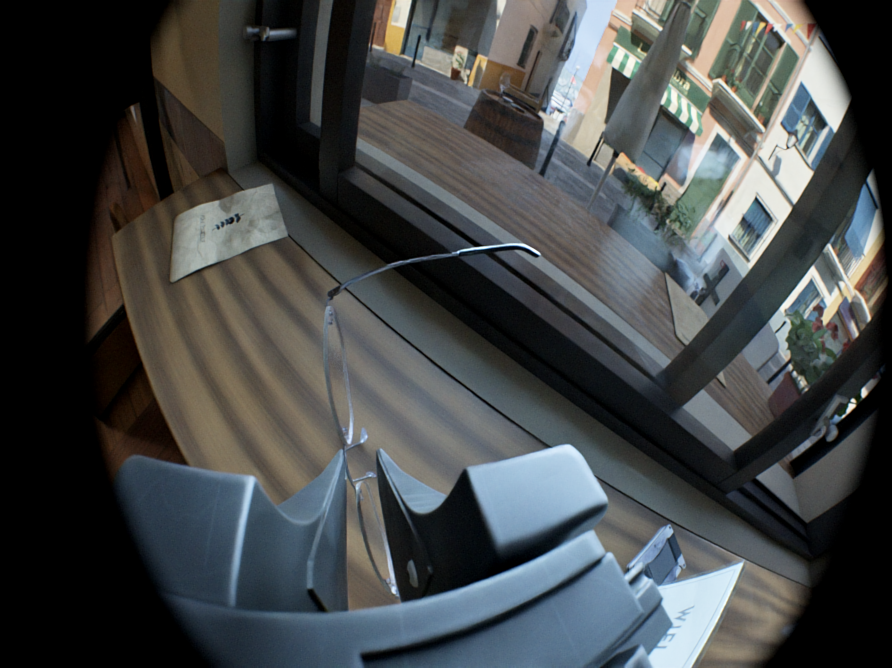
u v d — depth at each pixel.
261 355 0.216
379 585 0.156
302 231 0.328
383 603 0.149
